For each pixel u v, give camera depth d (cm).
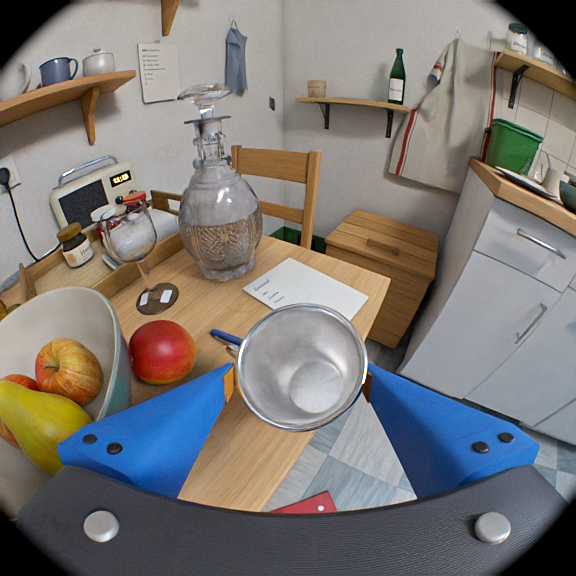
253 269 37.7
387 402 8.0
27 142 30.1
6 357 15.1
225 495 14.7
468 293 55.2
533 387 52.4
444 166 80.8
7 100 15.5
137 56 41.5
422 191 95.8
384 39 60.3
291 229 148.9
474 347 62.0
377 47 64.5
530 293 42.4
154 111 57.3
